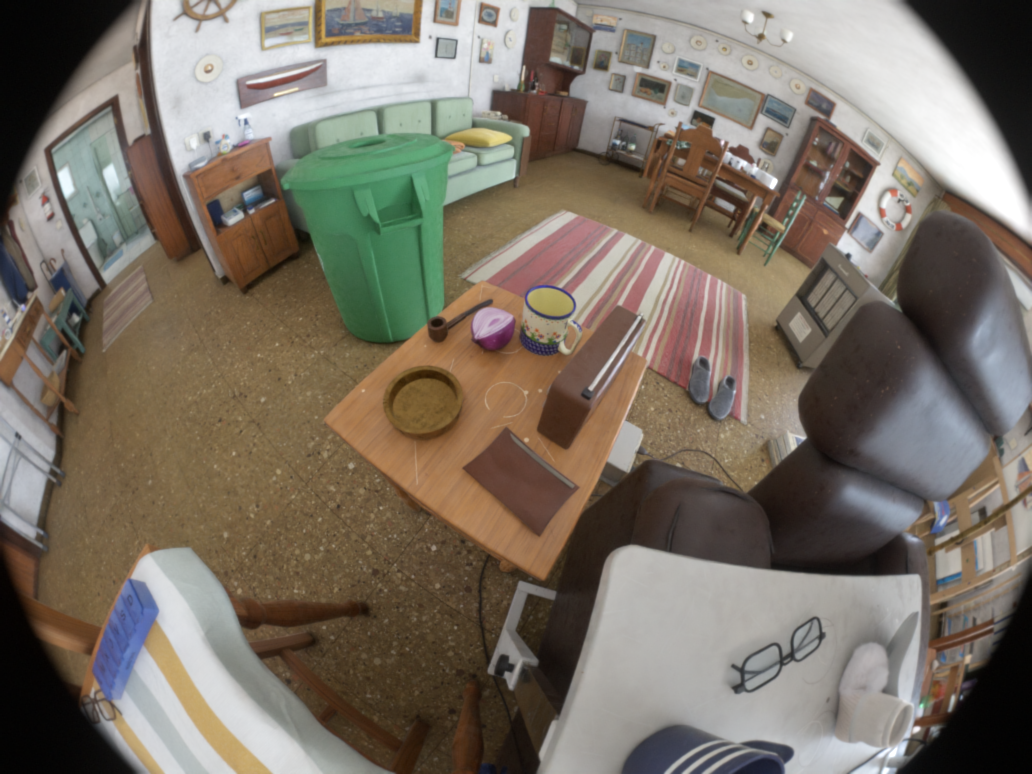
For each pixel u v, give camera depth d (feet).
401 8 3.480
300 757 0.257
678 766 0.251
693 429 3.748
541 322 1.508
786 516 1.090
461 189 6.202
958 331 0.307
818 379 0.884
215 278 4.695
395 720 1.562
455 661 2.015
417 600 2.307
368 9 2.994
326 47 3.152
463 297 1.932
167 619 0.340
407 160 2.292
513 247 5.829
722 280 6.487
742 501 1.060
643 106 9.904
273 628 1.811
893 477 0.729
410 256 3.141
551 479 1.234
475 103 7.762
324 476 2.852
